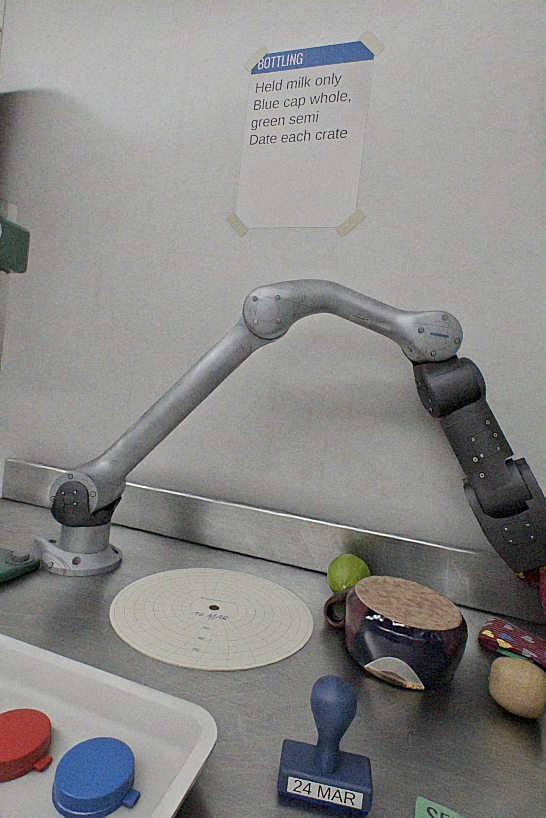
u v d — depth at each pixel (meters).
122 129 0.860
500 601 0.612
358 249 0.716
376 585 0.505
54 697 0.350
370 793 0.286
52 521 0.786
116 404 0.855
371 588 0.495
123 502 0.802
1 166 0.954
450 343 0.575
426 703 0.407
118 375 0.854
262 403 0.763
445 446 0.672
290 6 0.758
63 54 0.906
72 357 0.888
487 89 0.661
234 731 0.347
